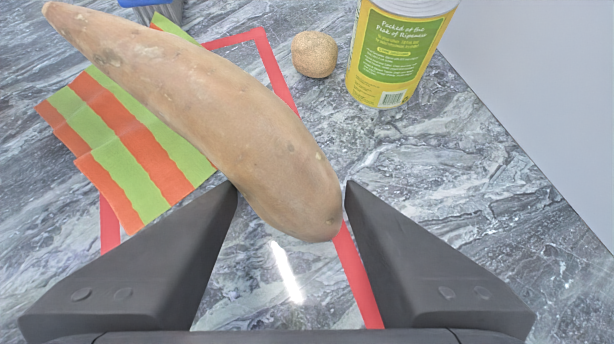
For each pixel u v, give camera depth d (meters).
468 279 0.086
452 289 0.081
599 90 0.180
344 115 0.268
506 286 0.084
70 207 0.231
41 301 0.073
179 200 0.230
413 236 0.109
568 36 0.186
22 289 0.202
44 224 0.224
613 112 0.177
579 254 0.206
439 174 0.238
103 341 0.060
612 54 0.168
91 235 0.220
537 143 0.232
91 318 0.070
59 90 0.288
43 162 0.251
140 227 0.220
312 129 0.262
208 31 0.328
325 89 0.284
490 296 0.079
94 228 0.222
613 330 0.184
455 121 0.262
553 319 0.187
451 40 0.283
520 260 0.205
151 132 0.245
